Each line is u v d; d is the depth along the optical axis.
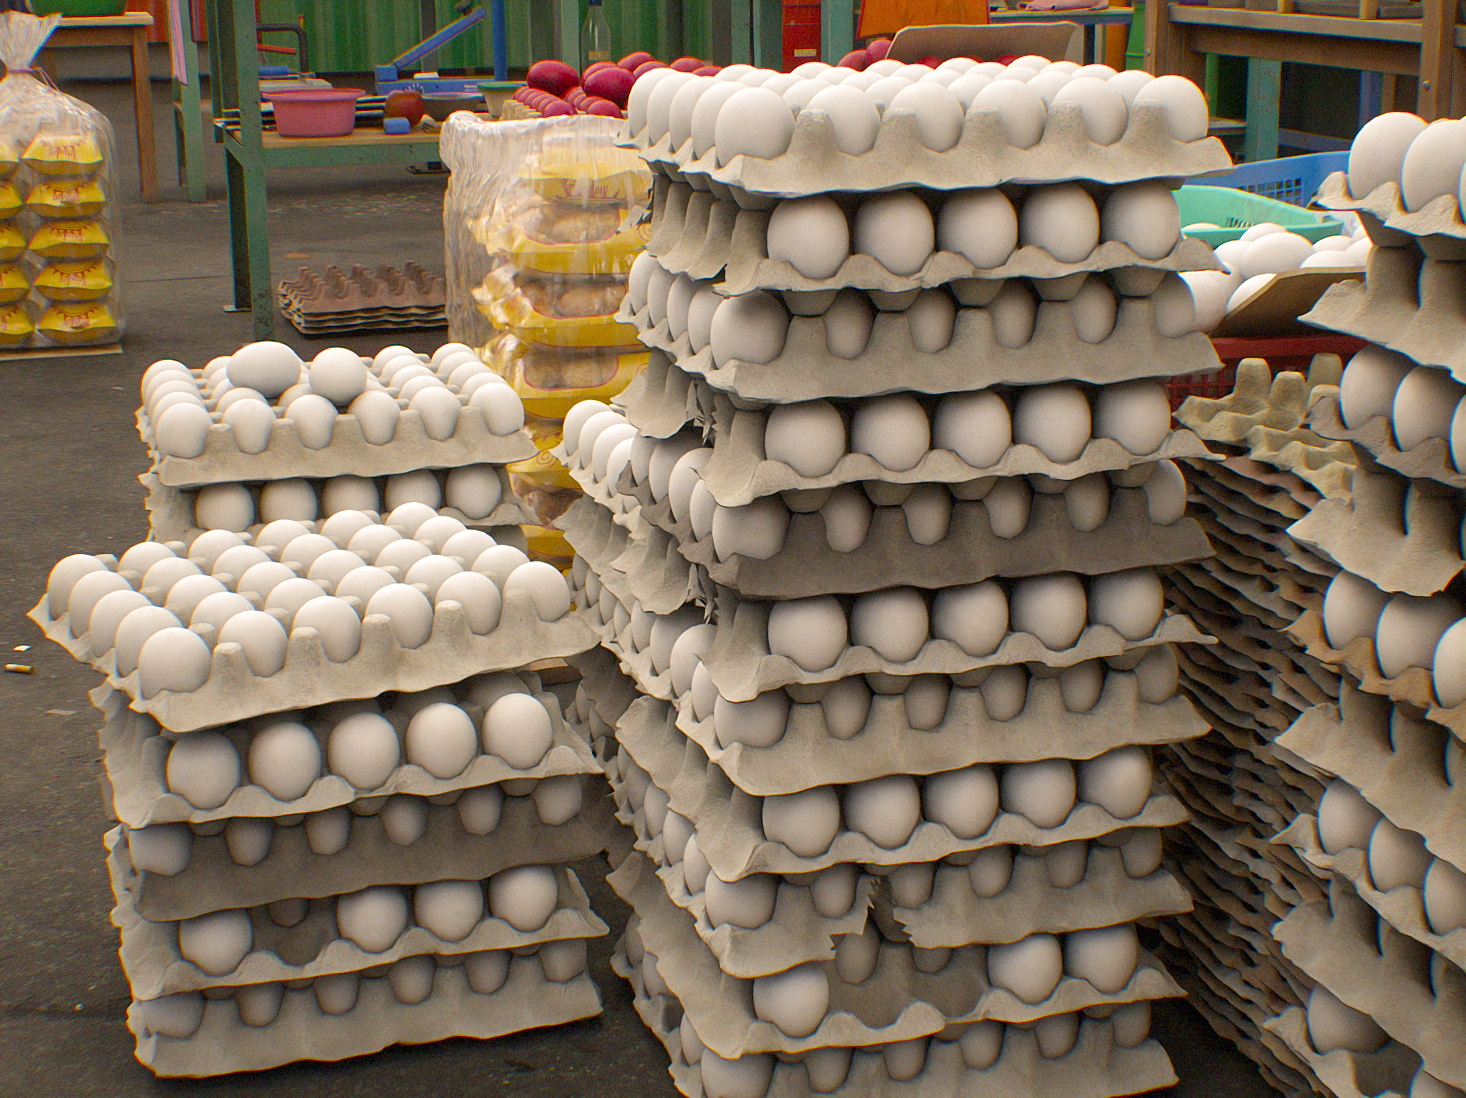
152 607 1.456
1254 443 1.392
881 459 1.283
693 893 1.407
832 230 1.244
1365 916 1.188
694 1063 1.423
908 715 1.348
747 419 1.294
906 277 1.260
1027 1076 1.404
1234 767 1.448
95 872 1.792
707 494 1.344
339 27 8.124
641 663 1.495
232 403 1.855
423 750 1.447
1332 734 1.187
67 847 1.841
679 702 1.419
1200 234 1.904
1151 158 1.291
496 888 1.494
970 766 1.350
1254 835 1.440
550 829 1.500
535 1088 1.455
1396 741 1.150
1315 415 1.152
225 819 1.423
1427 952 1.152
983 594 1.320
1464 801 1.075
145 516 2.858
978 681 1.340
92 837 1.861
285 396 1.874
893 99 1.315
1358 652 1.133
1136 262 1.292
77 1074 1.479
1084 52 6.986
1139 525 1.343
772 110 1.247
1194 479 1.474
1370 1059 1.190
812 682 1.291
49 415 3.446
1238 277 1.640
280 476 1.800
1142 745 1.410
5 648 2.346
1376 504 1.133
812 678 1.293
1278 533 1.367
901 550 1.305
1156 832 1.420
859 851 1.331
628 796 1.544
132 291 4.584
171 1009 1.460
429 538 1.641
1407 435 1.077
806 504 1.286
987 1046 1.411
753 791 1.299
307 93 4.052
